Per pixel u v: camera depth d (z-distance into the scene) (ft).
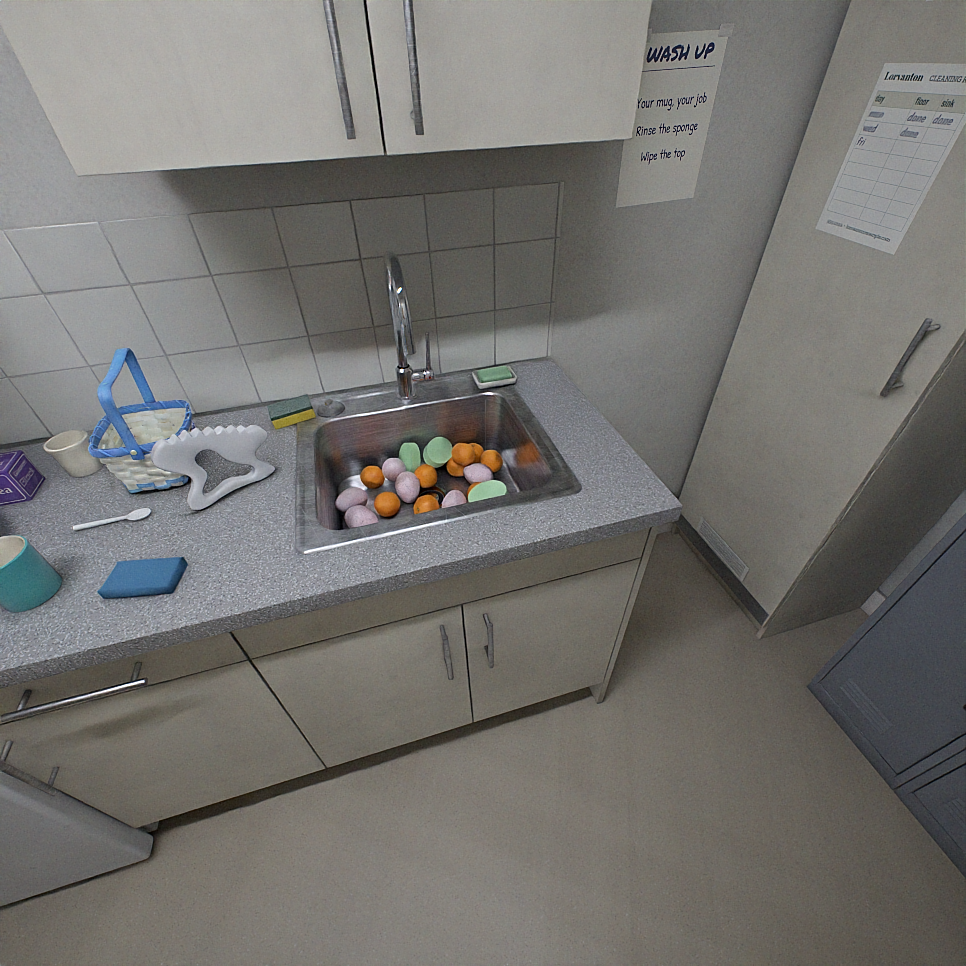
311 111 2.051
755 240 4.171
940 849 3.908
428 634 3.167
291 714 3.325
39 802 2.965
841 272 3.573
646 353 4.625
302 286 3.367
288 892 3.815
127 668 2.553
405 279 3.533
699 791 4.267
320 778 4.430
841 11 3.236
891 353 3.351
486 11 2.005
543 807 4.207
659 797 4.241
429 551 2.604
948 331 3.002
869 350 3.492
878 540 4.550
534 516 2.786
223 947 3.582
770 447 4.564
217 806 4.281
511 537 2.666
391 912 3.706
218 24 1.816
